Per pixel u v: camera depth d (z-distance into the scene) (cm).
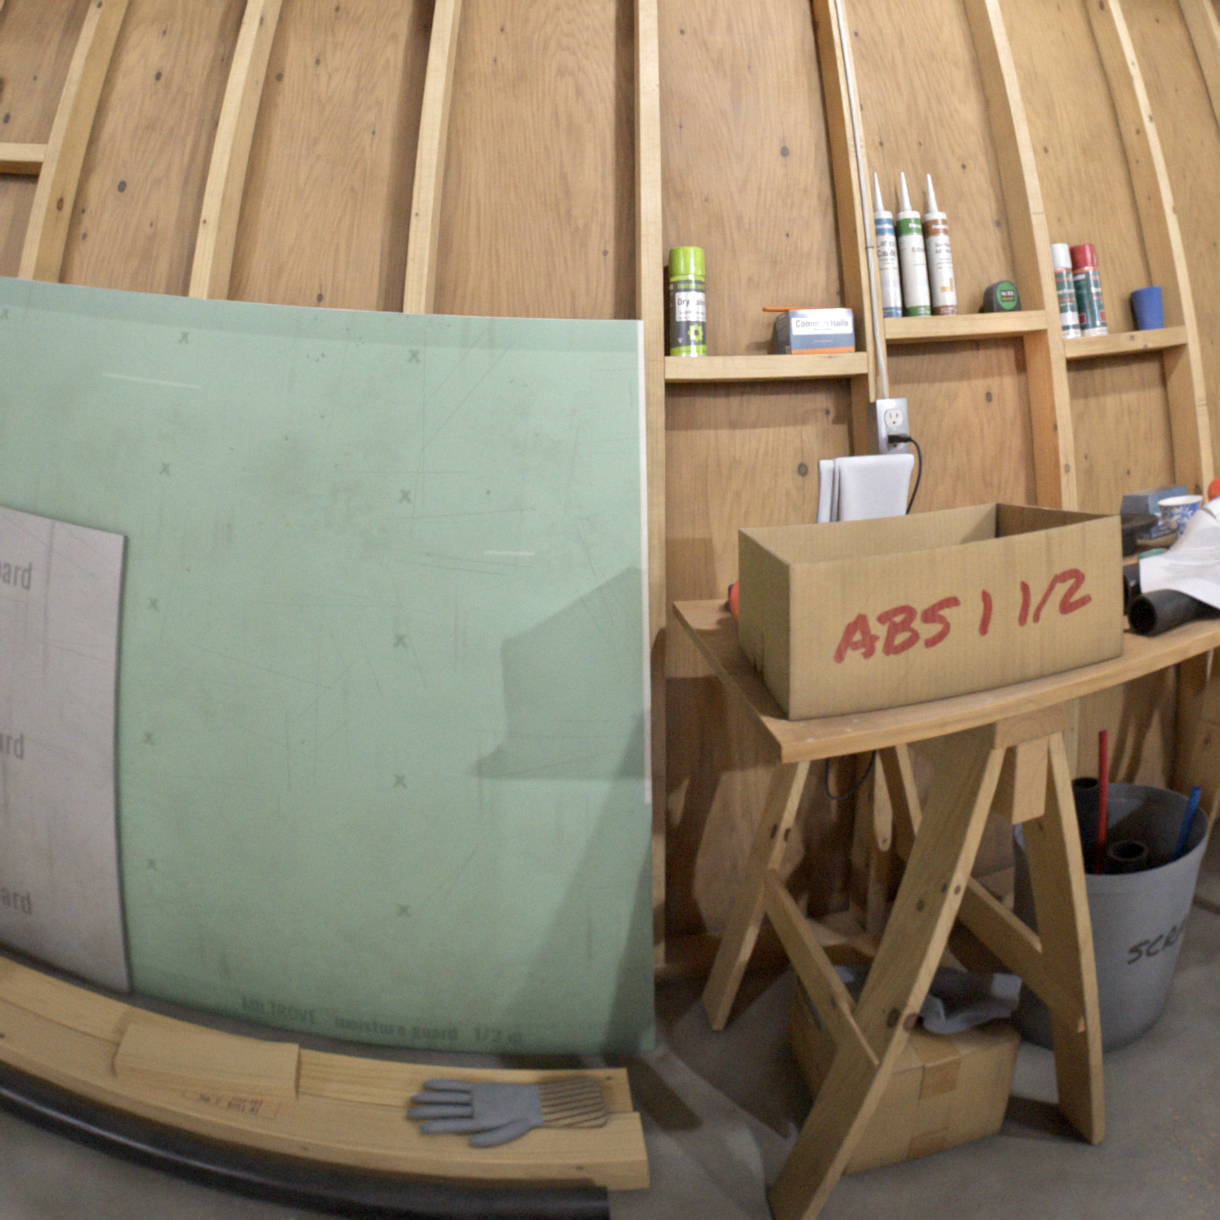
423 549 97.4
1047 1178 24.3
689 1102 49.8
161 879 65.6
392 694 86.6
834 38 146.7
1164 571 65.6
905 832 83.3
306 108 139.8
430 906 71.1
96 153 131.4
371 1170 32.2
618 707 89.1
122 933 58.4
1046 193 148.9
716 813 98.8
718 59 152.4
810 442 125.6
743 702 59.8
